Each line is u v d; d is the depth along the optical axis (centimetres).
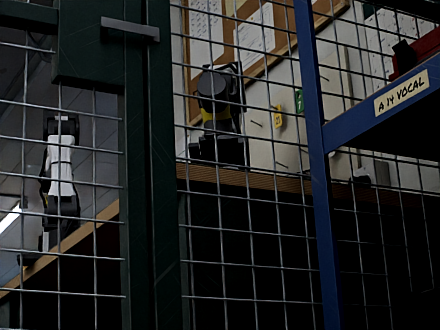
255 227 135.7
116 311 215.5
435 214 156.4
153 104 120.8
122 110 119.6
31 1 392.8
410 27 178.4
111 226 153.0
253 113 230.6
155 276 112.2
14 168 600.8
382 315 142.5
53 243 187.7
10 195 652.7
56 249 173.2
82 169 610.2
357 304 129.1
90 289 202.5
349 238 144.4
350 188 147.0
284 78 221.3
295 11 130.7
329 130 119.6
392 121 118.3
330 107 199.4
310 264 127.6
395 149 128.9
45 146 564.8
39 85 441.1
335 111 197.4
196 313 125.5
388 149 128.8
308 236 129.1
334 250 119.5
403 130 121.8
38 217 714.2
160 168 117.9
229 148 164.0
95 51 119.5
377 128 120.5
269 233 125.4
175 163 119.4
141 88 121.2
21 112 471.7
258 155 225.7
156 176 117.2
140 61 122.7
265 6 231.9
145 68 123.2
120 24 121.5
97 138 556.9
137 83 121.2
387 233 149.0
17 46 115.0
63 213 191.9
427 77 102.6
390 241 148.7
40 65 447.6
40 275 186.5
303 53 127.3
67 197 195.8
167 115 121.3
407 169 174.8
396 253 148.5
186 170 122.4
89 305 212.4
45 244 214.5
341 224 144.5
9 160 585.1
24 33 420.8
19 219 716.7
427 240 141.3
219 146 163.4
